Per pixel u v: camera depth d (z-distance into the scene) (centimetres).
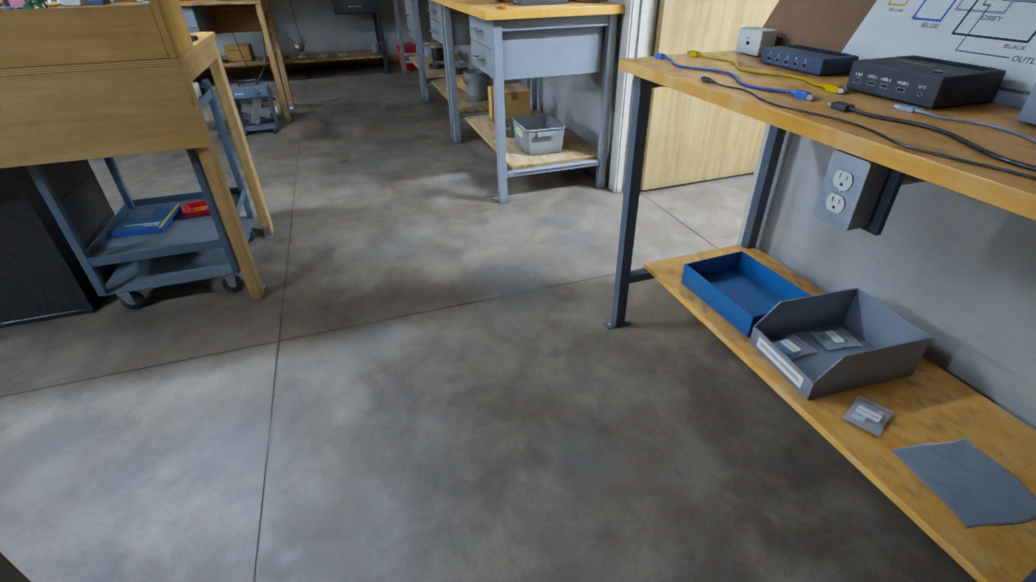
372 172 311.1
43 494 125.3
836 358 129.6
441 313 186.7
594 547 112.1
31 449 136.9
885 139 74.6
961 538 89.9
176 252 181.9
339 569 108.8
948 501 95.8
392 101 465.1
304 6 576.1
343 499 122.9
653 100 252.3
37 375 161.6
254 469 130.5
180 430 141.8
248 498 123.5
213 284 205.7
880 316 130.1
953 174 64.6
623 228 158.4
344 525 117.3
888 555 109.7
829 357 129.9
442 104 452.9
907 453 105.2
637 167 147.0
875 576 106.1
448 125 395.9
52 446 137.6
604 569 108.1
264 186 294.2
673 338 172.7
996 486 98.5
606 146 271.7
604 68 251.5
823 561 108.8
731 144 282.6
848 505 119.7
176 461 133.0
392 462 131.8
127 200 213.8
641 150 144.5
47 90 141.7
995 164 65.3
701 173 285.8
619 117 258.3
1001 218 111.6
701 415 143.7
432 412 146.1
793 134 160.0
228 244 186.1
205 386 156.3
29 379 160.1
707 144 277.1
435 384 155.6
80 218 193.1
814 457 131.2
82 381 159.0
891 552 110.2
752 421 141.6
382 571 108.4
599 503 121.1
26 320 184.2
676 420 142.3
